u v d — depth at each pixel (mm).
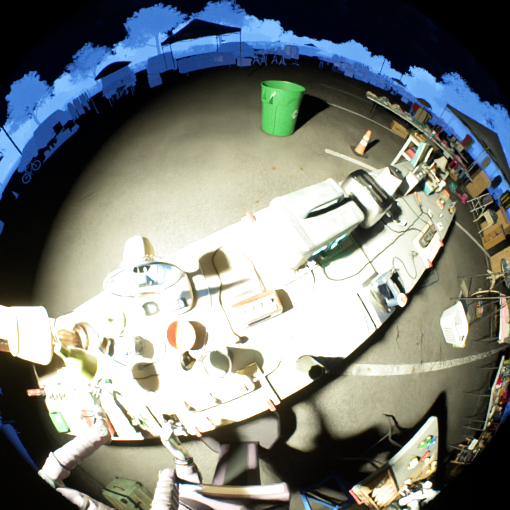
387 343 1211
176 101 3031
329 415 995
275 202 557
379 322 622
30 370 749
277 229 599
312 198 567
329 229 523
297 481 655
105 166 2117
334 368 1167
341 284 690
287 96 1571
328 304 660
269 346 604
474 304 1216
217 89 3272
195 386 537
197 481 196
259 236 751
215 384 532
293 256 576
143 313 636
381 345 1210
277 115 1887
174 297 626
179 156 2051
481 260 1533
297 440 908
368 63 21007
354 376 1124
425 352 1111
